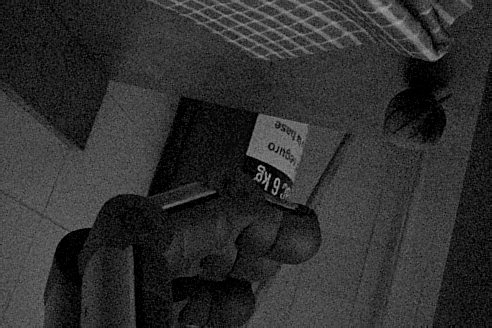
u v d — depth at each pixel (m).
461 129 0.586
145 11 0.551
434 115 0.516
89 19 0.598
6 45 0.551
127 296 0.125
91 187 0.783
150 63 0.653
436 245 1.802
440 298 0.363
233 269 0.173
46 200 0.695
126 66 0.679
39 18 0.586
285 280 1.834
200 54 0.599
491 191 0.354
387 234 1.831
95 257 0.132
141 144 0.890
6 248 0.645
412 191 1.780
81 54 0.665
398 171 1.881
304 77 0.580
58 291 0.146
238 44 0.409
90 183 0.778
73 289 0.145
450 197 1.836
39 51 0.597
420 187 1.778
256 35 0.391
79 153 0.738
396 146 1.904
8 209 0.634
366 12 0.306
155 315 0.124
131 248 0.133
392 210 1.849
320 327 1.782
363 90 0.570
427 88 0.533
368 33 0.356
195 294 0.179
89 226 0.800
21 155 0.634
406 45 0.319
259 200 0.158
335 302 1.796
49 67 0.617
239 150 0.895
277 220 0.158
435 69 0.501
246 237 0.157
